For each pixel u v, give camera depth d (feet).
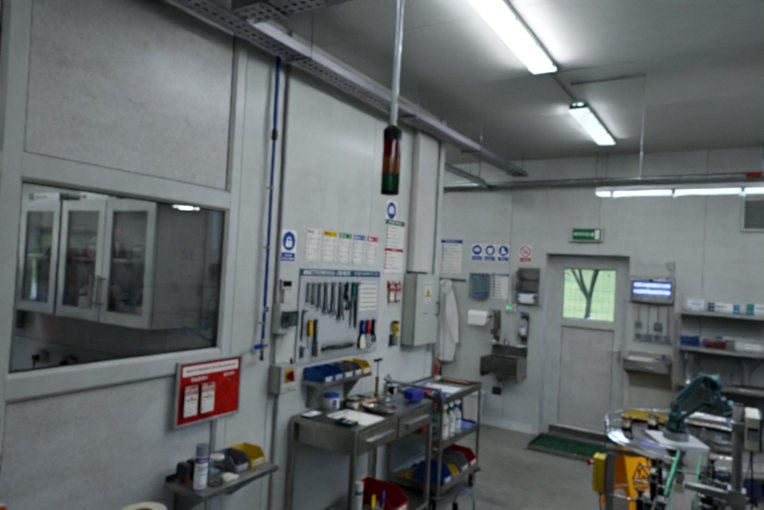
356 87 11.807
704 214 18.868
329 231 12.229
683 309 18.173
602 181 19.978
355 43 11.401
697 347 17.537
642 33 10.312
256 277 10.401
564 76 12.665
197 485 8.512
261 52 10.323
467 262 23.164
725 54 11.101
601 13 9.609
